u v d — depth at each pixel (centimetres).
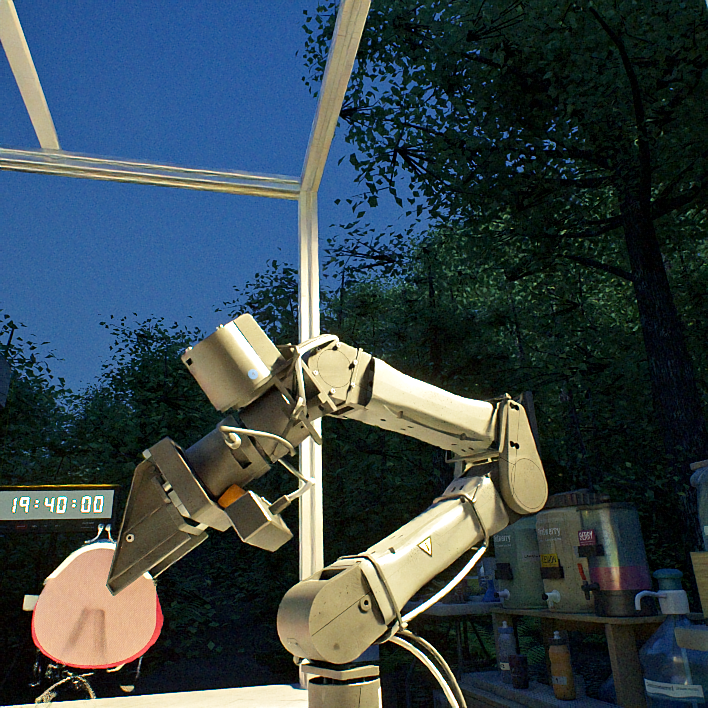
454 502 61.3
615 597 207.9
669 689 180.0
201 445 51.9
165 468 48.5
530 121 897.2
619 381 743.9
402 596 53.3
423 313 1196.4
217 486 50.9
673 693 179.0
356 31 99.0
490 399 69.5
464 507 61.1
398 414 61.2
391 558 54.2
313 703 48.6
